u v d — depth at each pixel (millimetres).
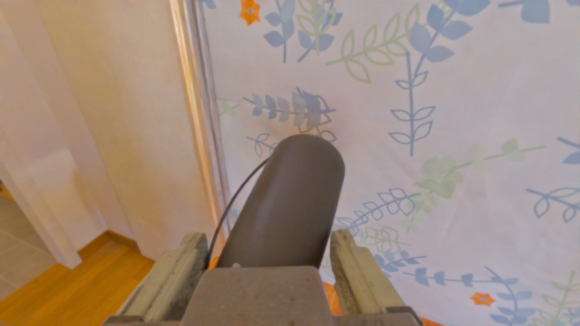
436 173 287
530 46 209
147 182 1171
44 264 1524
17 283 1414
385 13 236
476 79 233
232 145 387
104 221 1628
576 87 209
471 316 361
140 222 1382
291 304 55
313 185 167
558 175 242
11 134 1149
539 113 226
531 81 218
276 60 298
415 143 280
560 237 267
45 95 1213
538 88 219
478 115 245
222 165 405
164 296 100
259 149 370
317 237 155
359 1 240
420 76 249
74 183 1429
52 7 886
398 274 378
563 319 309
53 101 1210
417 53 241
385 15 237
